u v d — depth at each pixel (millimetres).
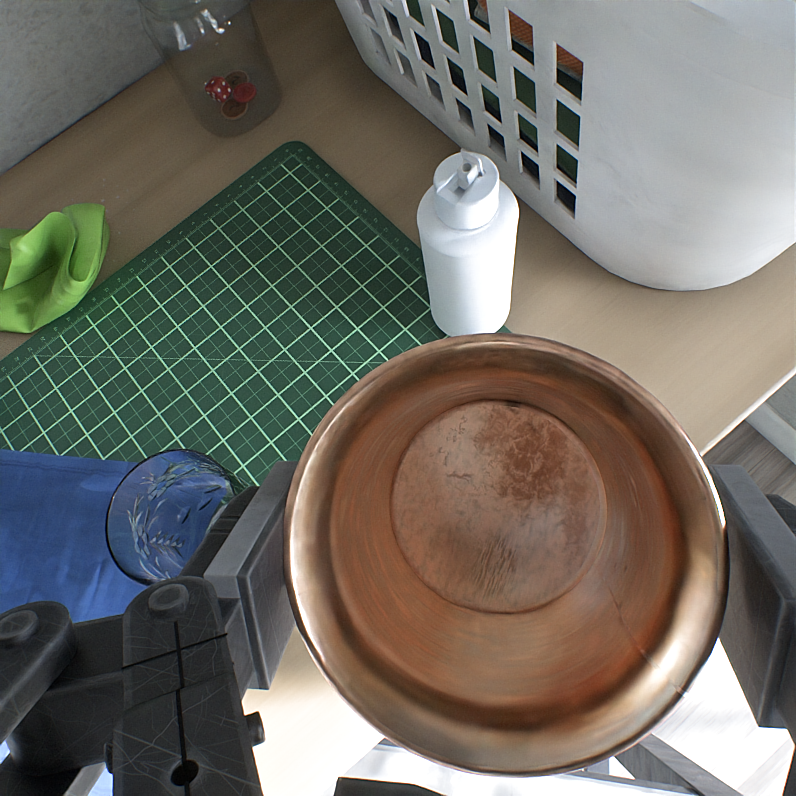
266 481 113
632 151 309
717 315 428
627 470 120
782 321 420
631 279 438
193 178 537
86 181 554
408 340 452
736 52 194
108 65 565
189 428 452
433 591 152
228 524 108
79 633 86
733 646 93
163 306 492
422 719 102
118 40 555
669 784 516
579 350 97
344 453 109
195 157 545
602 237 410
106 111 580
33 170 567
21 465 460
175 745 57
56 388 480
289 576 103
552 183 412
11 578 431
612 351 430
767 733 1089
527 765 95
